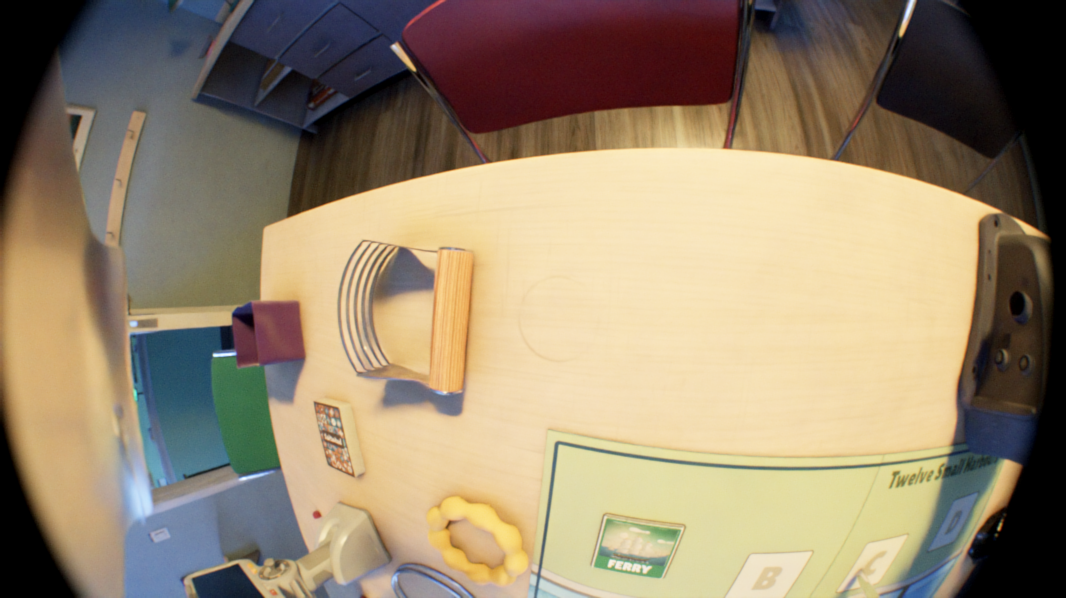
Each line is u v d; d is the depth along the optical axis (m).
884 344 0.115
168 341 1.688
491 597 0.244
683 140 0.804
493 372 0.231
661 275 0.183
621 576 0.189
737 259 0.163
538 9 0.216
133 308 0.681
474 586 0.252
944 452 0.070
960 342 0.073
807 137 0.628
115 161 0.472
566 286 0.207
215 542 0.872
